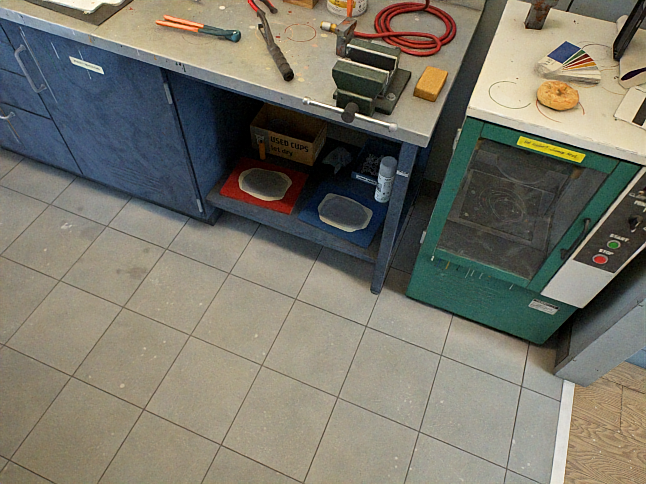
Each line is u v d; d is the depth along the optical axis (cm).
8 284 192.9
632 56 123.9
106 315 186.7
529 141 114.8
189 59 132.9
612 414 172.0
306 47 138.0
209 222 211.4
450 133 195.6
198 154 176.9
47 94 173.0
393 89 125.8
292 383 174.1
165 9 146.4
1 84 179.7
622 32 126.2
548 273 147.2
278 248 207.3
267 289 195.7
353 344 183.5
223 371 175.7
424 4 151.1
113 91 157.1
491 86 117.8
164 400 169.1
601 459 163.2
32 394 168.7
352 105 114.0
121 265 199.7
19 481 153.3
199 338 182.7
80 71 155.8
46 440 160.4
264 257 204.4
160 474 155.8
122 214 214.7
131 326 184.5
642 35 132.4
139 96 153.9
